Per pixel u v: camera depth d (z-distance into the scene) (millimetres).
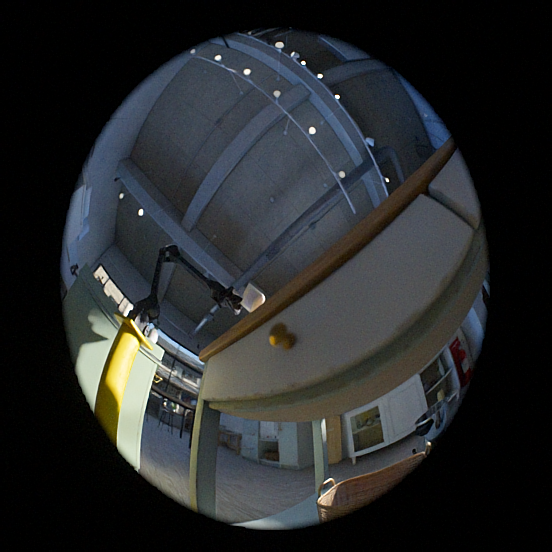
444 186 69
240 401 207
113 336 342
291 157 2429
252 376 198
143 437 470
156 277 592
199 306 4777
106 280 2457
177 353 4067
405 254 115
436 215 84
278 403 160
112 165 1125
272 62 917
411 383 740
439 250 75
